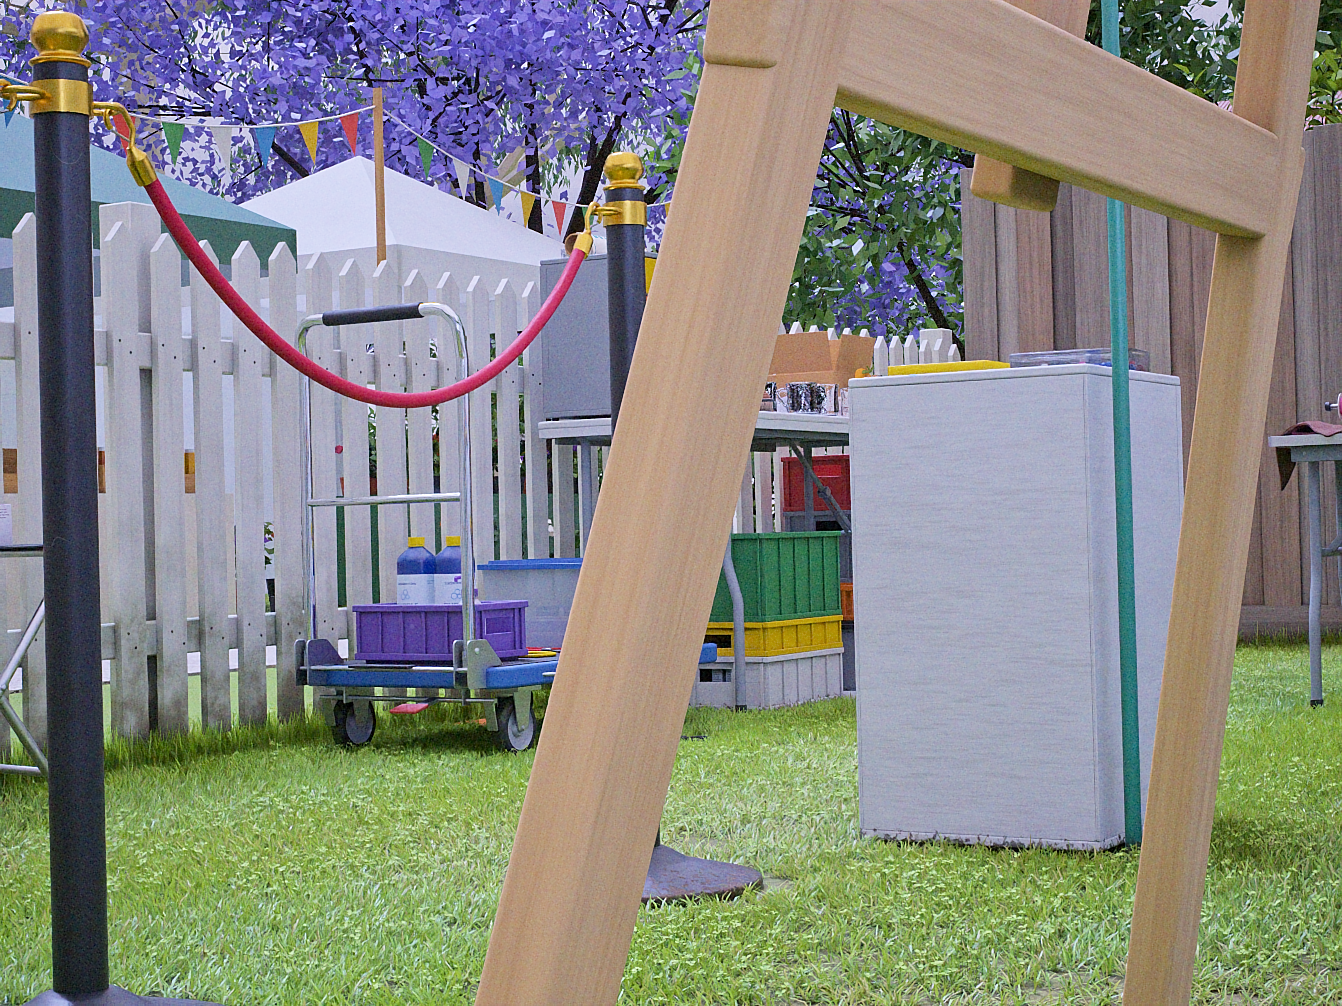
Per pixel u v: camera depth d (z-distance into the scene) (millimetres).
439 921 2458
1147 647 3049
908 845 2914
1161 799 905
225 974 2164
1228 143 788
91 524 1937
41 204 1931
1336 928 2347
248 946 2351
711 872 2685
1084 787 2881
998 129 620
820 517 6443
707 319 507
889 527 3027
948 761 2982
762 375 530
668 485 505
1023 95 630
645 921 2453
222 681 4553
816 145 532
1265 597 7309
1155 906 915
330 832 3322
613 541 509
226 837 3144
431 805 3459
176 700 4438
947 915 2438
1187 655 888
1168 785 902
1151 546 3075
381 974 2156
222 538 4565
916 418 3005
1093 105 675
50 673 1928
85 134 1945
